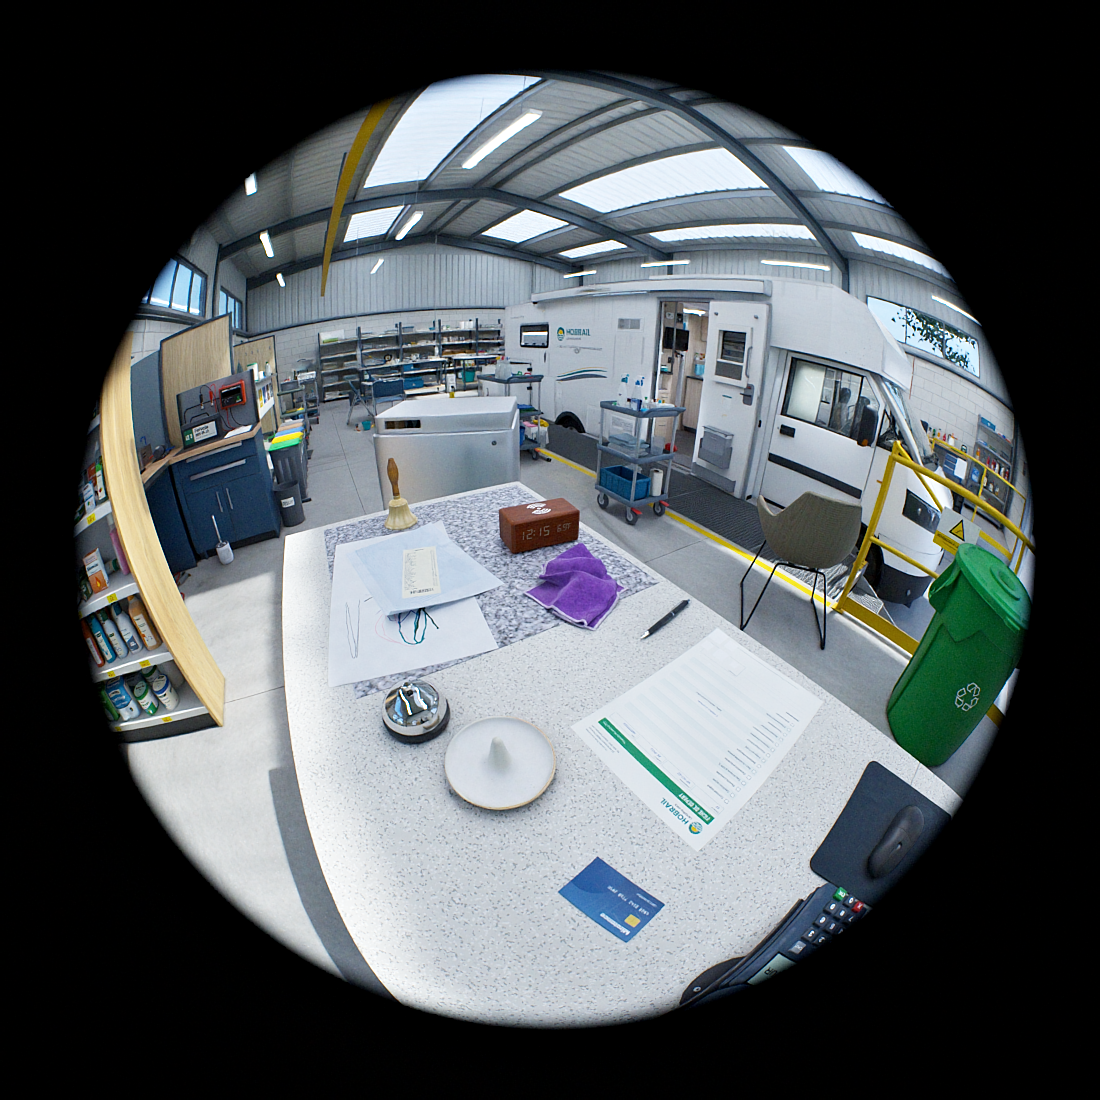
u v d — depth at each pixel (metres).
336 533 0.843
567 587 0.643
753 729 0.423
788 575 2.407
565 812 0.343
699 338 5.464
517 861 0.294
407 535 0.838
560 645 0.565
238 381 2.283
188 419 2.118
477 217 7.956
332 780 0.345
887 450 2.363
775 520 1.732
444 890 0.258
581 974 0.185
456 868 0.281
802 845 0.274
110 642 0.841
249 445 2.260
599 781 0.376
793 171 2.895
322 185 3.520
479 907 0.247
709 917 0.226
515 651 0.551
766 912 0.215
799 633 1.896
